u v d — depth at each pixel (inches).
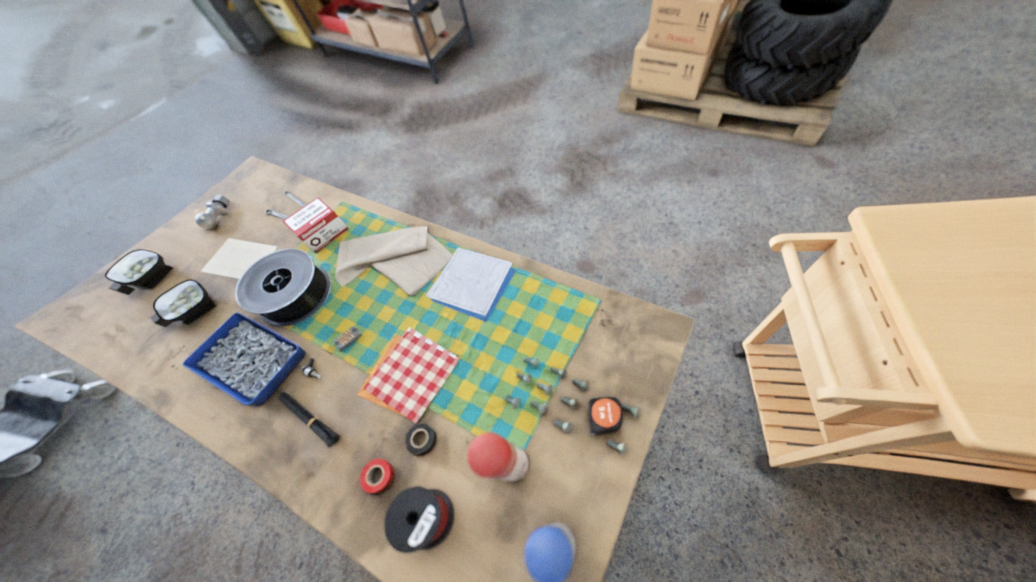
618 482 28.88
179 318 39.85
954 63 95.49
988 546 52.36
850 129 90.09
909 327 32.73
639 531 56.10
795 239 39.36
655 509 57.20
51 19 165.79
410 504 26.85
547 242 84.84
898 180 81.39
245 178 52.88
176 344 40.33
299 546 60.89
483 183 96.82
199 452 70.59
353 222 46.27
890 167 83.29
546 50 123.77
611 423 29.67
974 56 95.58
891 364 32.37
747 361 66.40
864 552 52.67
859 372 35.75
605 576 54.06
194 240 47.83
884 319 34.49
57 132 127.61
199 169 113.07
